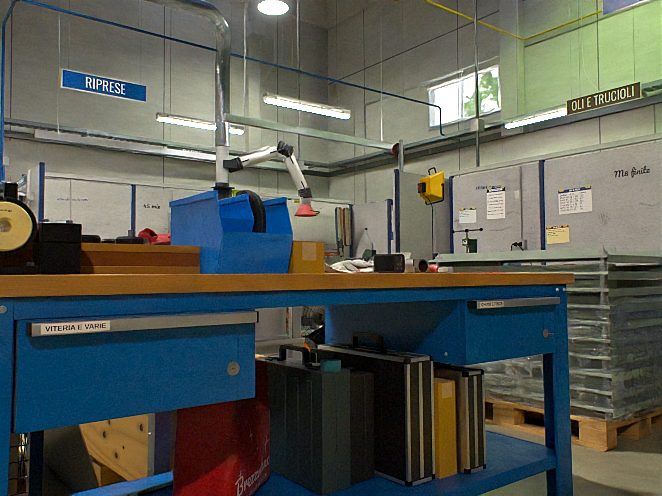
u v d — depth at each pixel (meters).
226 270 1.371
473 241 5.291
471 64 9.705
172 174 10.529
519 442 2.283
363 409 1.863
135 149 7.572
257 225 1.453
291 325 3.605
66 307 1.127
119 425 2.264
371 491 1.772
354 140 7.216
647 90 7.346
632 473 2.602
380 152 11.018
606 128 7.881
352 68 12.157
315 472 1.757
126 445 2.204
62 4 9.529
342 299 1.541
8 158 8.899
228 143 7.218
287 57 12.181
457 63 9.938
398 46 11.089
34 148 9.174
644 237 4.560
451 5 10.085
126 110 10.077
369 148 11.665
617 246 4.722
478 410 1.956
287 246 1.459
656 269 3.397
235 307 1.348
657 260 3.307
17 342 1.079
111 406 1.168
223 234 1.345
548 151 8.546
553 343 2.126
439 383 1.898
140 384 1.205
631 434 3.141
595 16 8.052
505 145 9.132
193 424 1.595
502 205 5.587
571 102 7.313
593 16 8.075
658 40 7.398
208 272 1.392
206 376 1.294
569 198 5.052
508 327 1.968
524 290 2.036
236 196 1.505
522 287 2.030
